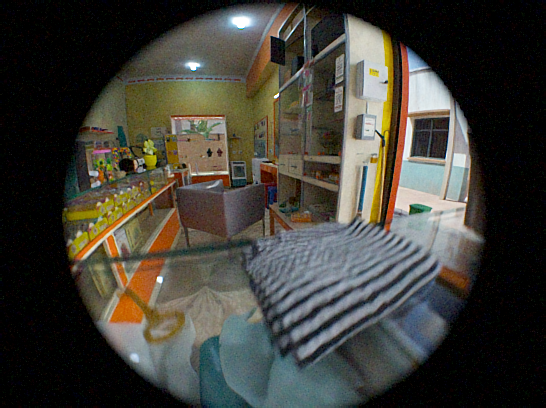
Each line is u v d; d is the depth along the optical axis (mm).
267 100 4059
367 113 1205
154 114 4770
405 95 1308
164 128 4959
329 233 216
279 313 108
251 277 149
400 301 119
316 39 1426
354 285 121
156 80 4500
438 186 4700
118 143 4150
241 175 5643
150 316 112
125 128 4523
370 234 200
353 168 1351
